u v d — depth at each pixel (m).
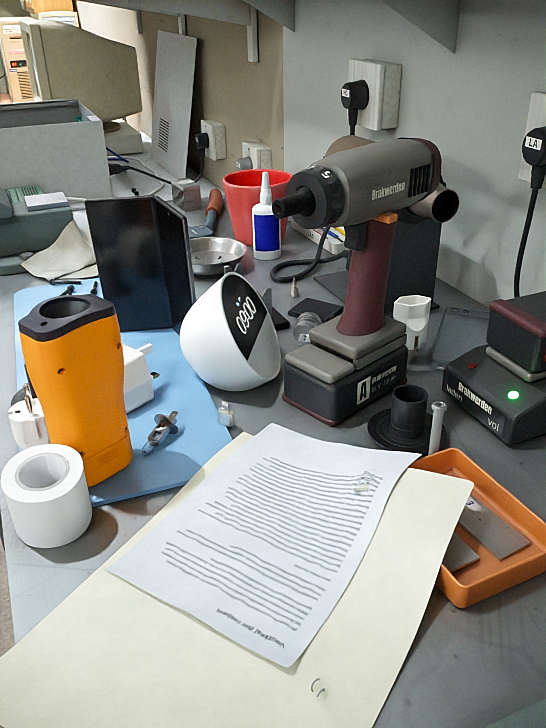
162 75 1.899
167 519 0.501
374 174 0.527
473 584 0.418
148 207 0.685
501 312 0.583
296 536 0.483
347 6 0.963
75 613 0.429
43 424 0.535
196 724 0.360
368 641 0.406
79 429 0.497
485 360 0.619
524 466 0.551
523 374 0.575
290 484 0.533
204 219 1.136
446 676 0.387
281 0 1.098
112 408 0.514
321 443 0.580
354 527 0.477
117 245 0.705
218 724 0.361
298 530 0.488
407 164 0.552
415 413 0.559
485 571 0.451
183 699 0.375
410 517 0.467
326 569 0.454
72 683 0.386
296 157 1.228
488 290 0.809
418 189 0.570
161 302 0.748
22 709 0.367
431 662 0.395
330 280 0.887
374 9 0.903
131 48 2.016
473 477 0.525
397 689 0.381
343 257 0.971
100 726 0.359
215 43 1.554
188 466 0.551
